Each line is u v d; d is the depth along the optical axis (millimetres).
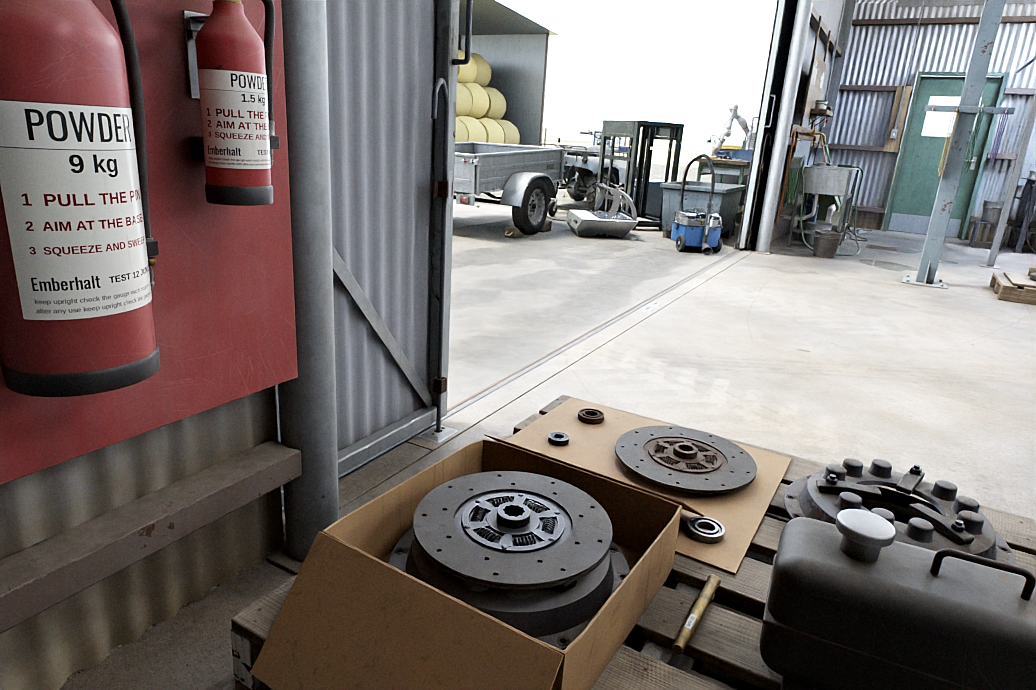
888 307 4706
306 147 1316
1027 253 7987
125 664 1289
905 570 878
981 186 8742
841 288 5260
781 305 4566
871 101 9119
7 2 709
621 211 7595
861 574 865
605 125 8181
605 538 1069
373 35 1793
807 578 873
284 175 1284
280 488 1612
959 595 834
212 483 1349
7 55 712
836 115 9374
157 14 1014
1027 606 821
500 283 4692
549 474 1315
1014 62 8279
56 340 812
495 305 4096
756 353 3472
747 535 1320
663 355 3346
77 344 822
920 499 1512
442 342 2235
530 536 1054
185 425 1344
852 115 9267
